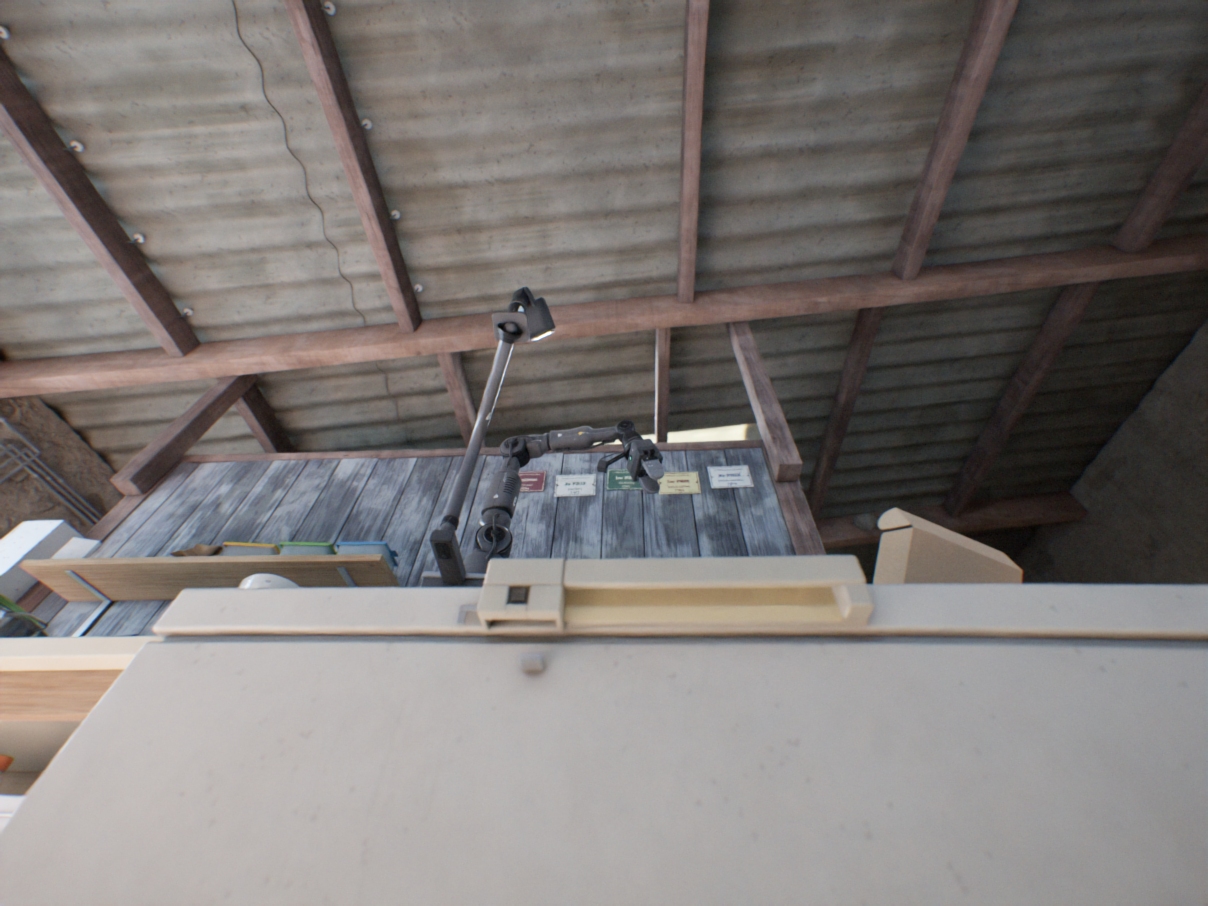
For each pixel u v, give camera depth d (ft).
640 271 8.471
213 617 2.122
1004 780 1.510
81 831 1.595
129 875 1.502
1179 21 6.992
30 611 5.405
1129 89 7.452
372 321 8.784
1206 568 10.066
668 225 8.101
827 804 1.492
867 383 10.393
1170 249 8.456
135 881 1.490
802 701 1.710
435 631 2.017
